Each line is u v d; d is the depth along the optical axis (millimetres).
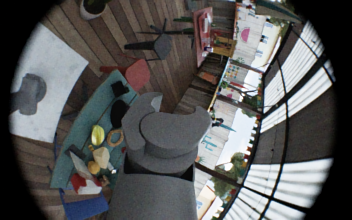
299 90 1025
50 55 153
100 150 420
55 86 217
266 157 1573
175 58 1912
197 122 95
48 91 196
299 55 957
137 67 772
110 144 476
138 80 849
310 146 569
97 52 709
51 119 233
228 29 2337
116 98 437
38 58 115
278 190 784
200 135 80
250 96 6589
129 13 719
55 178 208
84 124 327
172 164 65
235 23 1936
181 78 2515
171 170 61
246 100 7064
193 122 93
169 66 1865
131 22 813
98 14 404
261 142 2072
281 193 699
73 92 663
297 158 747
